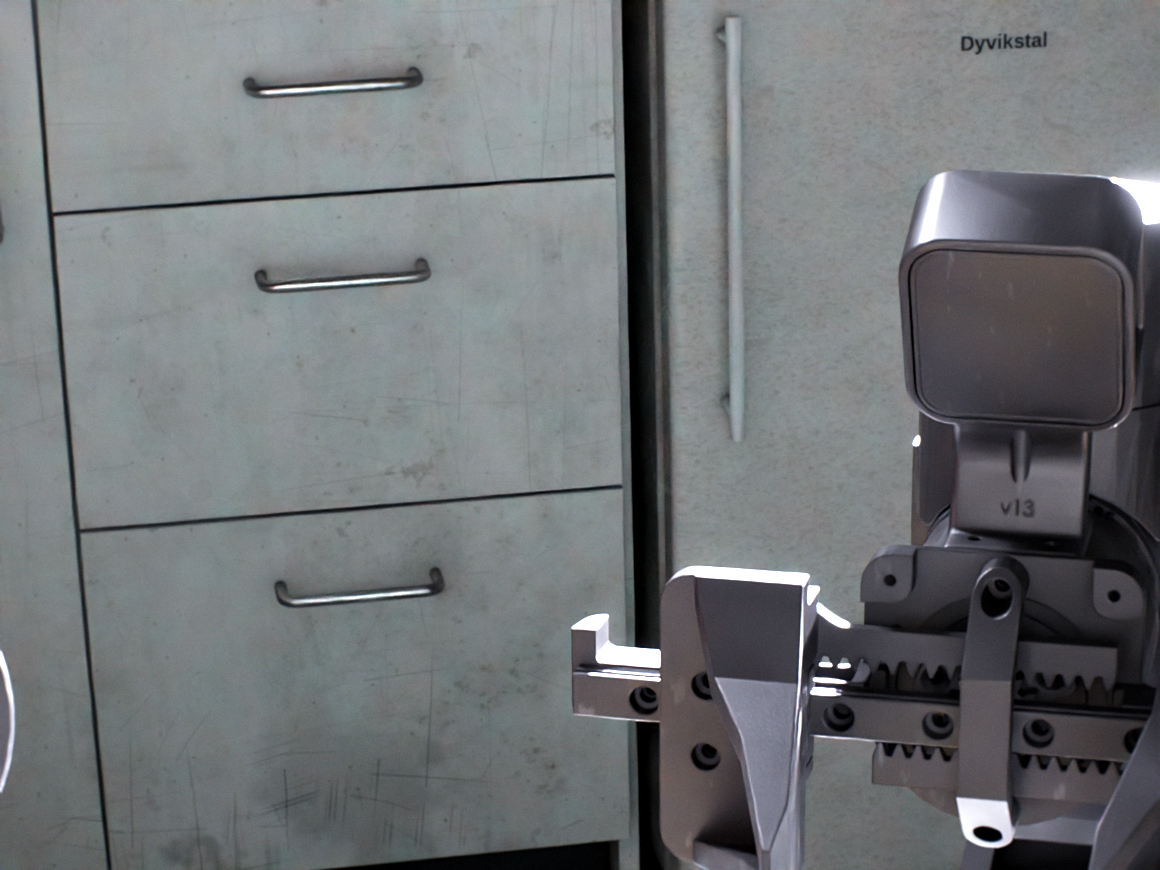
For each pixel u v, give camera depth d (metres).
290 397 2.257
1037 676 0.559
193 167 2.186
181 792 2.346
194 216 2.198
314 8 2.164
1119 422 0.566
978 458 0.581
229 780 2.350
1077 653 0.551
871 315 2.276
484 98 2.209
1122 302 0.548
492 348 2.273
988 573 0.555
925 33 2.210
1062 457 0.576
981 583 0.554
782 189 2.230
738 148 2.168
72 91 2.151
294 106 2.185
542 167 2.234
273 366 2.246
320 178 2.206
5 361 2.207
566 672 2.372
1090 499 0.614
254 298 2.227
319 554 2.302
